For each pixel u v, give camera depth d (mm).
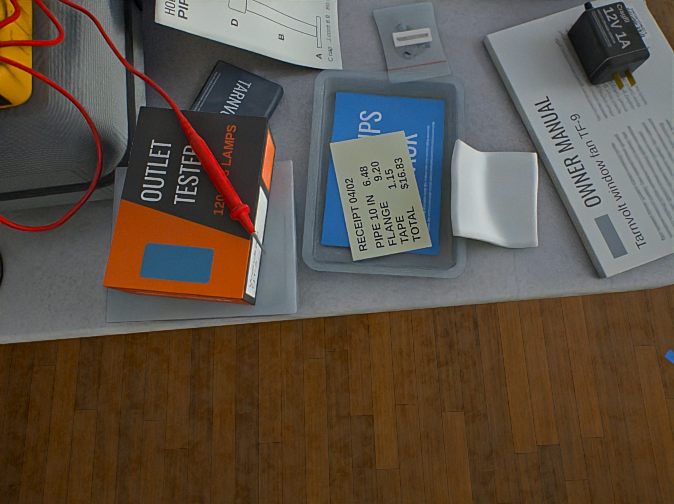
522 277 404
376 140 426
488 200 411
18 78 288
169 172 285
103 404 1075
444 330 1121
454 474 1047
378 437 1064
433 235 407
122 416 1069
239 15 392
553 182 423
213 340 1111
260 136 292
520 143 433
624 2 457
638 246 400
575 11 454
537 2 469
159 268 271
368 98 437
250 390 1085
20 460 1045
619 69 412
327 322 1123
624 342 1118
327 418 1072
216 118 294
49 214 413
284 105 440
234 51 453
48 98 303
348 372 1096
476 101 443
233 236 276
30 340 394
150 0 466
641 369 1104
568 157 418
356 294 399
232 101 425
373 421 1071
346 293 399
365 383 1091
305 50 438
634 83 415
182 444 1056
